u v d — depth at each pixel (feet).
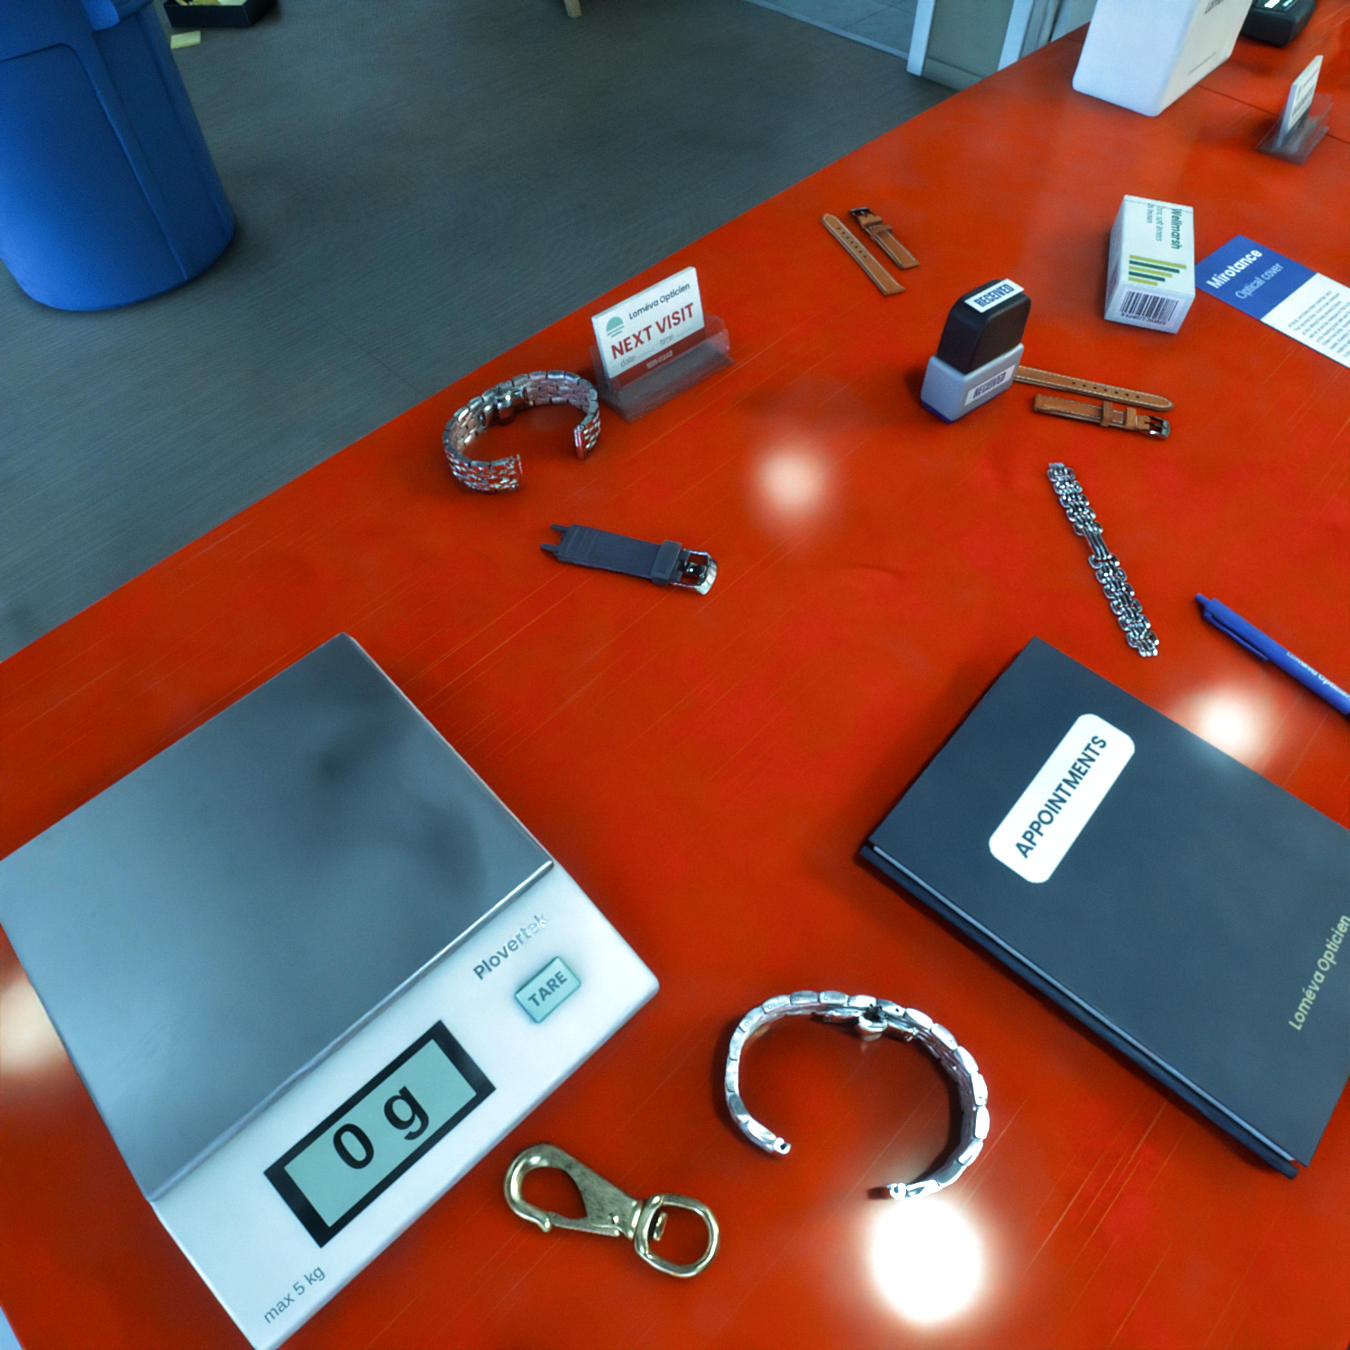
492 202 7.911
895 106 8.870
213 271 7.401
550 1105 1.221
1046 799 1.396
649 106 8.891
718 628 1.661
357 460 1.913
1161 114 2.762
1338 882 1.314
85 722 1.561
